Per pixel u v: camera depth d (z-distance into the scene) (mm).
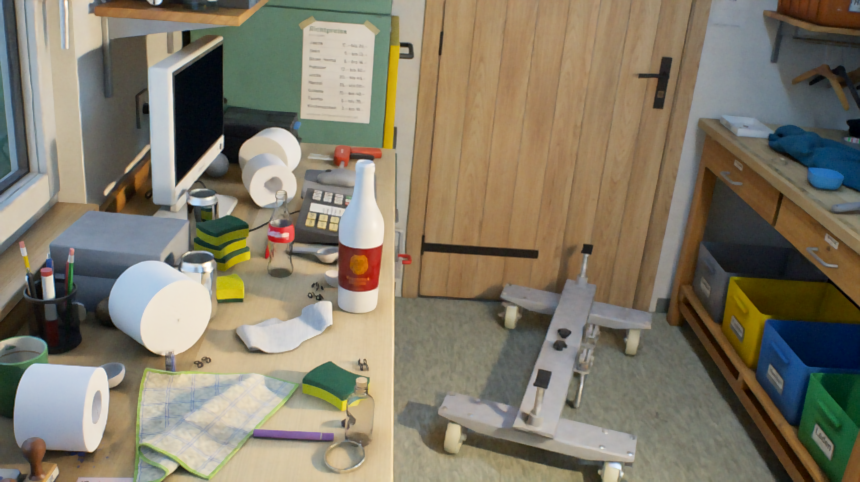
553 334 3012
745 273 3442
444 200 3478
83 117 1701
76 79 1648
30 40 1521
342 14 2444
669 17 3217
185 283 1333
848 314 2957
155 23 1776
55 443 1070
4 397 1150
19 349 1201
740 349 2963
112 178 1919
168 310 1323
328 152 2463
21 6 1498
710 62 3287
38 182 1576
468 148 3395
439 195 3469
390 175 2314
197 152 1838
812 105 3367
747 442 2828
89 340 1379
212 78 1909
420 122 3333
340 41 2472
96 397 1135
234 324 1472
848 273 2218
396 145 3379
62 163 1713
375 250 1507
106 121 1848
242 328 1426
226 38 2460
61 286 1449
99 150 1815
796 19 2964
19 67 1535
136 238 1473
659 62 3284
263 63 2492
